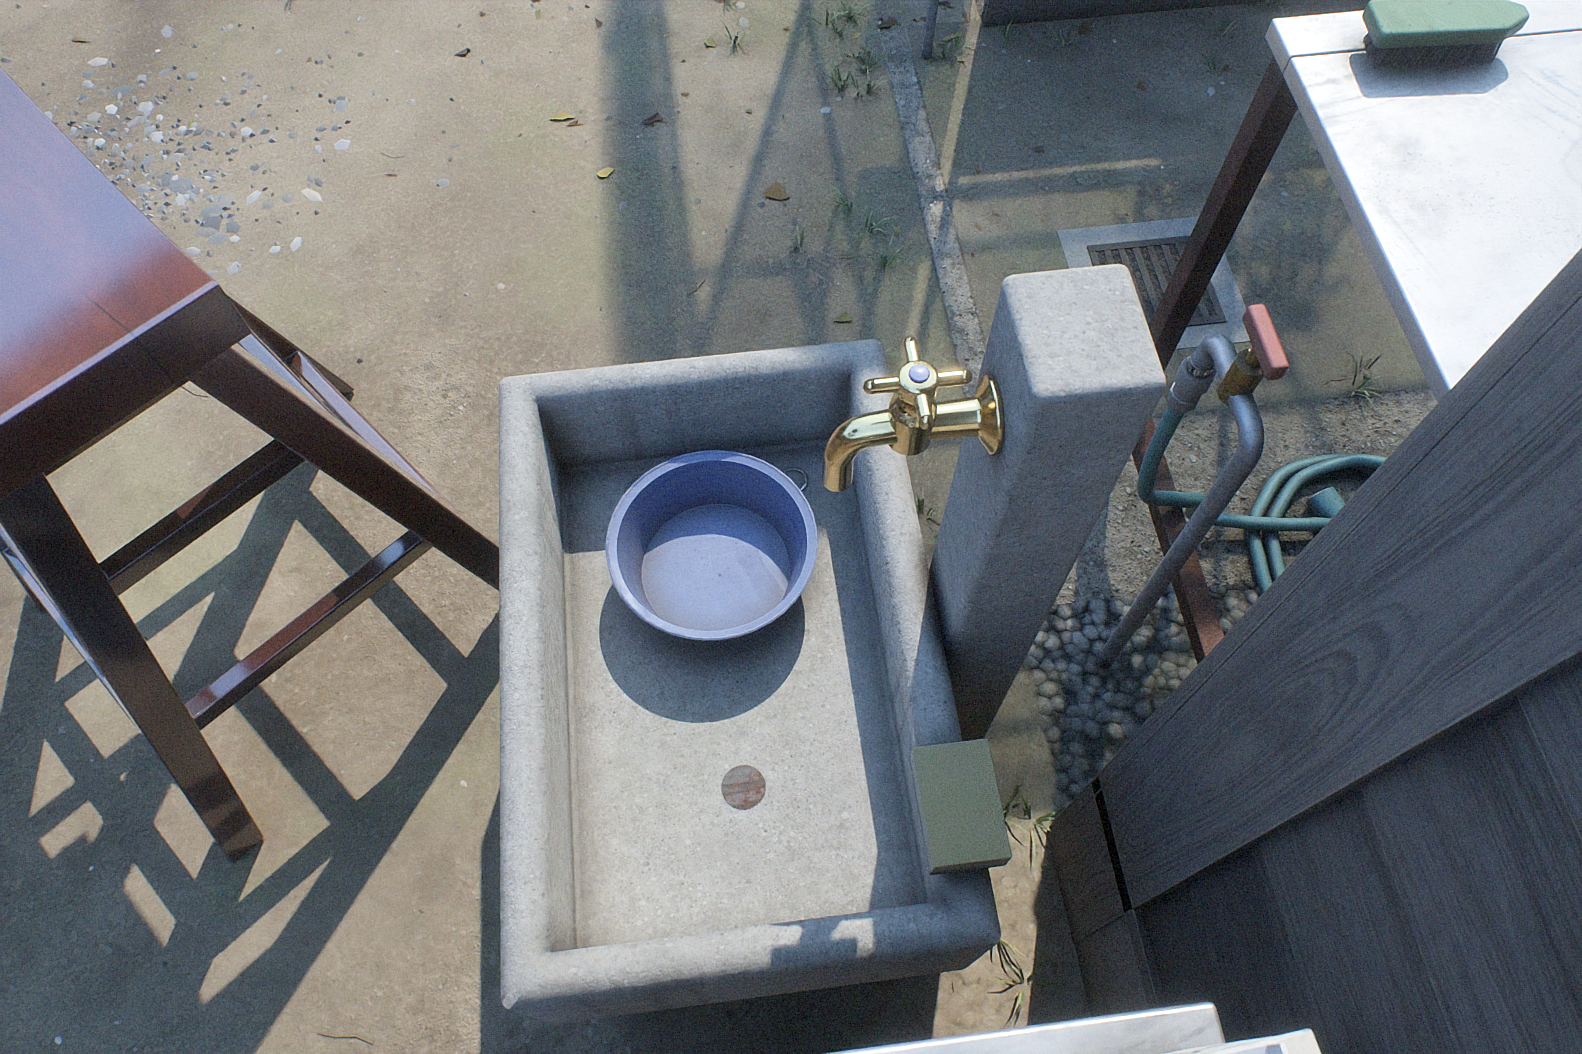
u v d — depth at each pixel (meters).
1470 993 0.593
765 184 1.904
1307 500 1.589
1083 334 0.691
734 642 1.180
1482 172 0.900
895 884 1.065
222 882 1.373
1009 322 0.708
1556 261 0.857
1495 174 0.899
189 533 1.073
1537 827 0.534
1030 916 1.350
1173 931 1.028
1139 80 2.016
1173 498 1.357
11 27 2.094
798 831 1.088
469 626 1.529
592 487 1.268
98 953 1.336
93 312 0.873
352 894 1.366
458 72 2.034
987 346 0.770
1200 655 1.316
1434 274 0.852
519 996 0.890
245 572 1.569
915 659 1.019
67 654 1.513
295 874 1.377
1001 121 1.970
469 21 2.097
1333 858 0.725
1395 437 1.664
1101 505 0.809
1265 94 1.031
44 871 1.380
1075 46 2.059
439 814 1.410
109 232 0.928
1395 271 0.854
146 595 1.553
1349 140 0.917
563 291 1.798
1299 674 0.718
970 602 0.943
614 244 1.844
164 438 1.672
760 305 1.783
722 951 0.901
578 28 2.087
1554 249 0.863
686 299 1.790
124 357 0.849
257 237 1.854
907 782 1.091
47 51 2.064
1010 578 0.905
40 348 0.856
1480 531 0.530
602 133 1.961
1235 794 0.834
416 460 1.652
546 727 1.010
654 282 1.806
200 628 1.530
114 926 1.350
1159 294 1.788
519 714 0.994
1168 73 2.024
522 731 0.987
